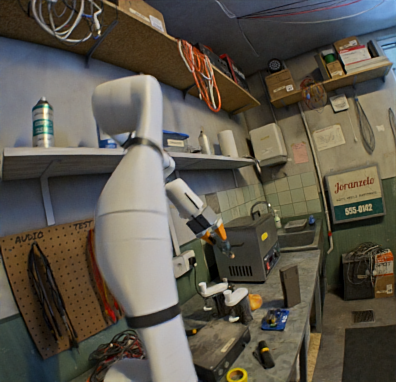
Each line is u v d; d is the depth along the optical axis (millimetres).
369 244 1560
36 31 475
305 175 1988
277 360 456
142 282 184
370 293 1476
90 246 606
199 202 607
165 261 212
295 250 1315
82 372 479
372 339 1016
